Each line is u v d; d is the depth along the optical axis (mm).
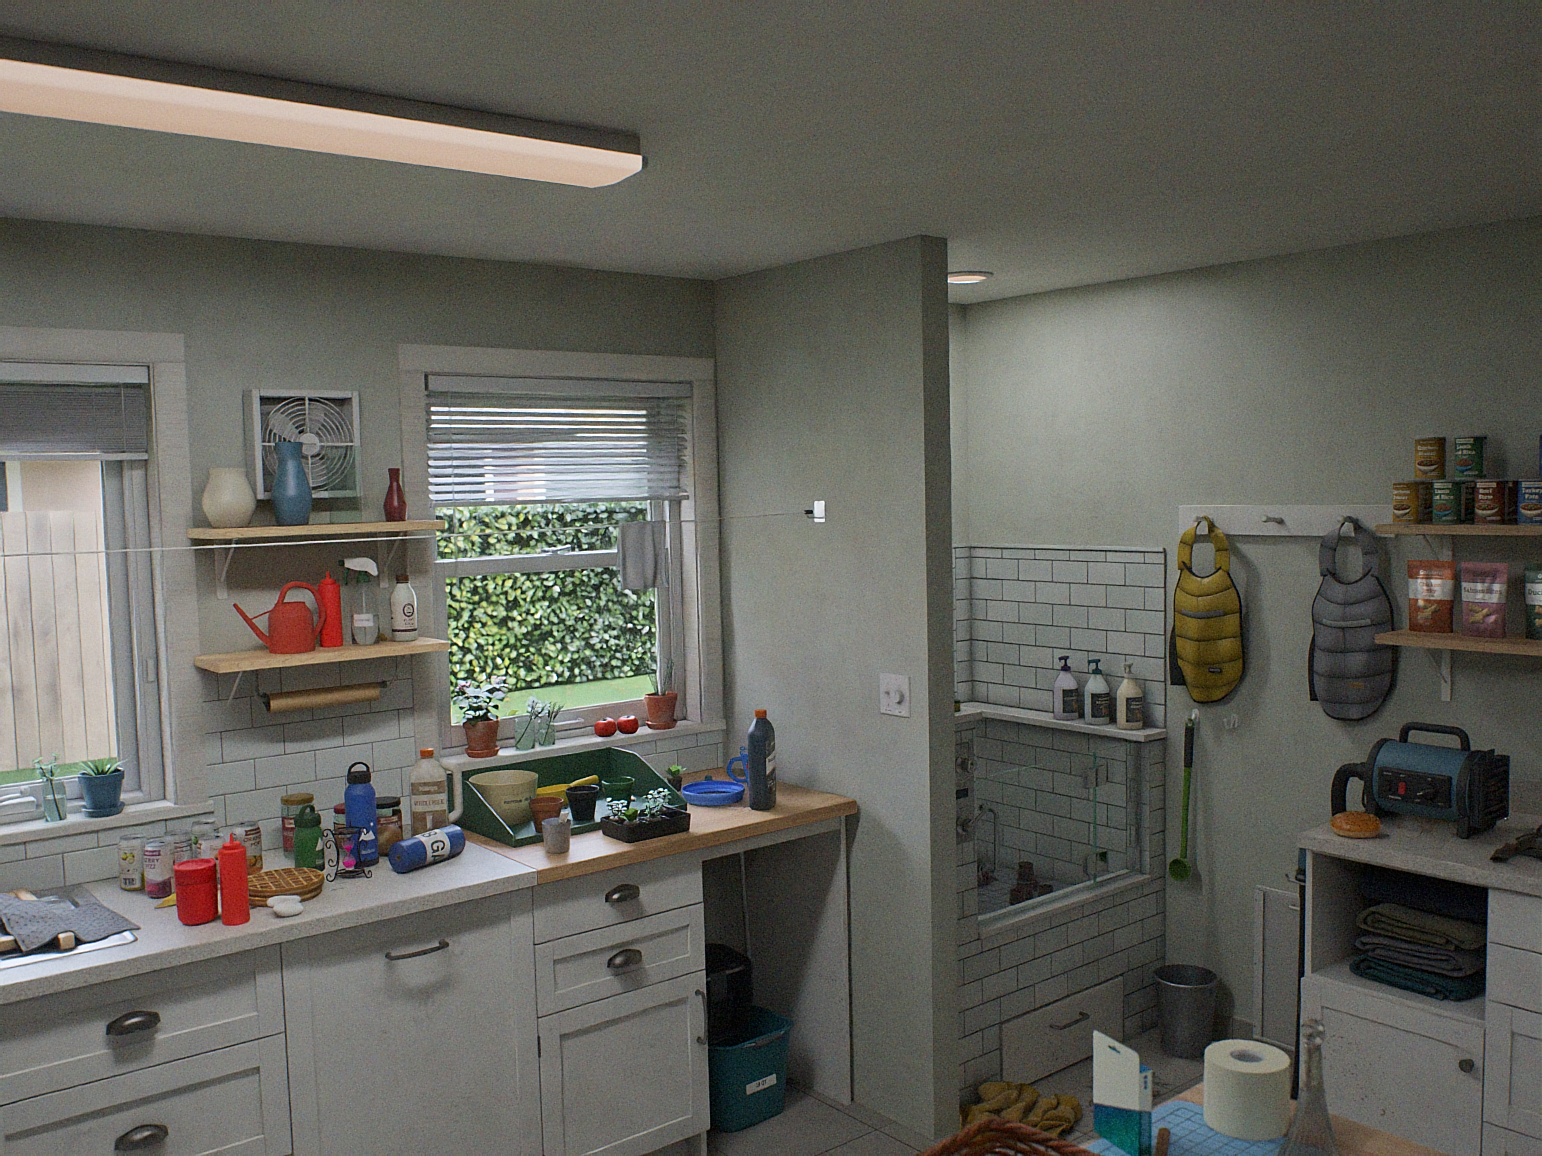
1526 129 2524
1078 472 4571
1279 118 2425
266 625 3384
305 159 2557
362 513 3530
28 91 1854
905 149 2605
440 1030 3074
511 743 3917
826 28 1898
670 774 3950
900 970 3745
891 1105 3809
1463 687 3609
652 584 3525
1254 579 4080
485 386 3725
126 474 3154
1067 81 2177
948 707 3645
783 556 4030
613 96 2204
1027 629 4777
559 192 2908
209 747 3299
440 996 3071
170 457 3207
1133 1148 1765
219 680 3308
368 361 3523
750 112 2321
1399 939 3325
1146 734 4276
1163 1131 1830
